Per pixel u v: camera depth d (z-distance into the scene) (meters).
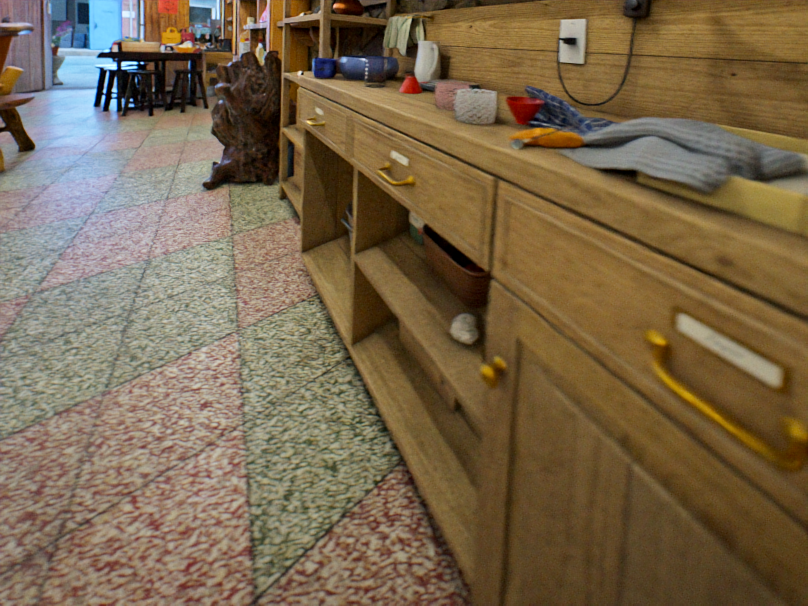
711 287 0.258
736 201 0.279
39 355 0.885
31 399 0.779
